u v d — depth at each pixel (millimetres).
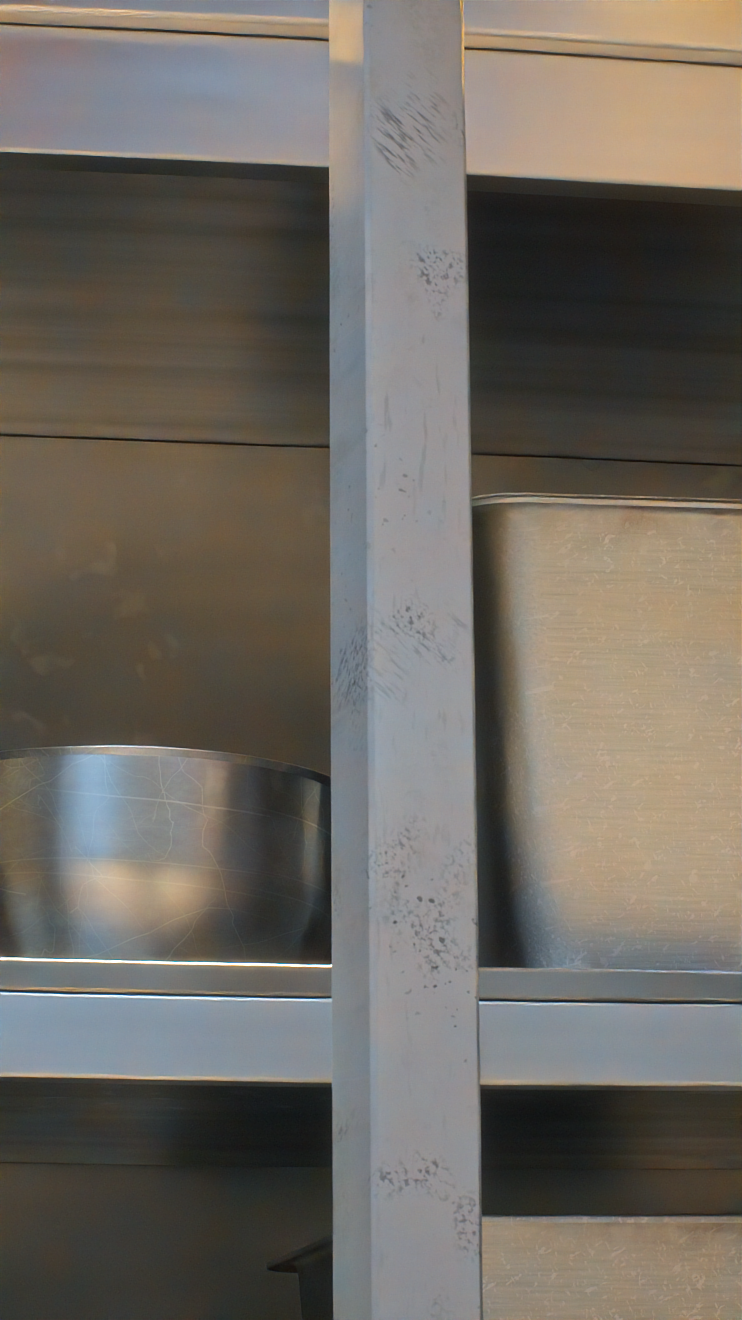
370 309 951
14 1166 1660
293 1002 1124
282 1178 1679
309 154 1207
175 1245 1661
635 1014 1140
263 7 1207
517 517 1282
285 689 1747
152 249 1504
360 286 958
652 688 1273
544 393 1702
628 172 1224
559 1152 1620
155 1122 1485
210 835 1182
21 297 1562
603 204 1455
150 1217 1663
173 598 1751
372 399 944
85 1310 1646
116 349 1633
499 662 1277
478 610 1289
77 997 1113
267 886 1194
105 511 1758
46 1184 1660
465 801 923
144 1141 1562
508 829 1266
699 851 1263
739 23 1235
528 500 1270
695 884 1260
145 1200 1665
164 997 1118
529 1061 1131
